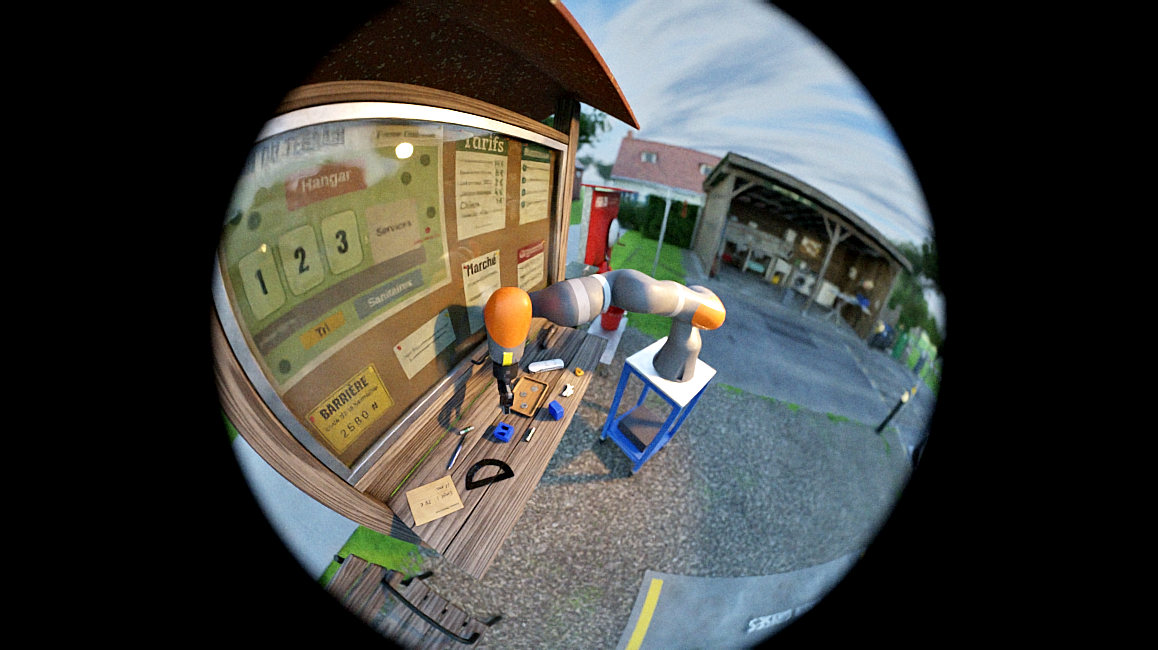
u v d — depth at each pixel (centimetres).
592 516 114.2
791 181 291.0
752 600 46.7
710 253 472.2
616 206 211.6
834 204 258.8
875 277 315.1
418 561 67.8
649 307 66.9
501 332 55.8
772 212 561.2
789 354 279.6
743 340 300.7
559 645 41.3
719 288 475.0
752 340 303.4
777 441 155.6
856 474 94.5
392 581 31.1
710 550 88.5
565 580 78.4
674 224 755.1
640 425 142.1
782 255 604.2
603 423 176.7
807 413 179.3
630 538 101.9
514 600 63.9
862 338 359.6
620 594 71.1
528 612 58.6
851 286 434.0
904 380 204.5
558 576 80.2
